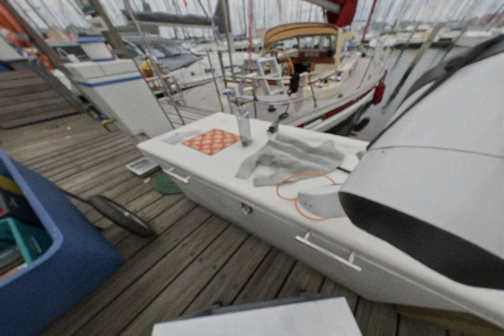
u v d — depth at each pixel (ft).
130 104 3.370
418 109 0.338
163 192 3.907
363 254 1.163
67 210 2.108
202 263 2.671
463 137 0.257
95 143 6.114
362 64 18.546
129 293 2.388
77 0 2.899
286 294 2.306
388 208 0.271
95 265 1.558
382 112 14.958
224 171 1.829
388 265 1.092
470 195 0.226
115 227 3.265
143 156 5.277
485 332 1.274
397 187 0.277
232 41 24.178
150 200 3.788
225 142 2.321
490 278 0.241
